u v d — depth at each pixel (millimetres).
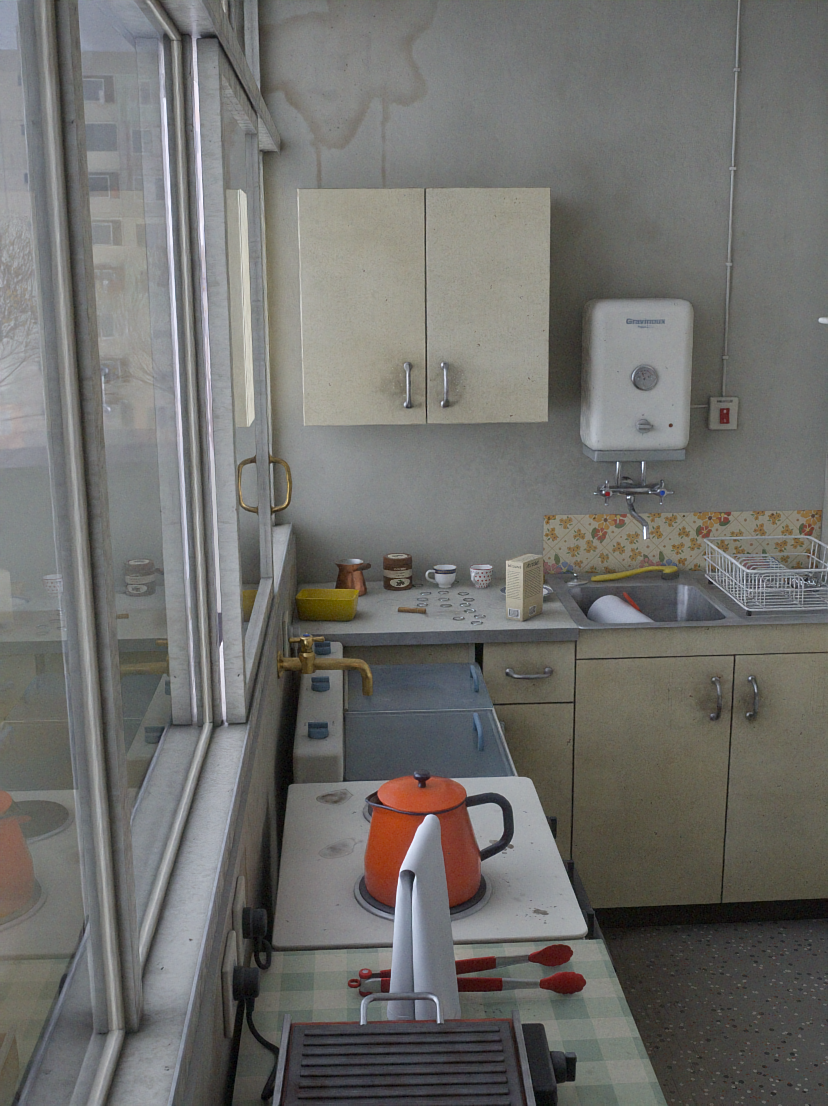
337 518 3398
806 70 3201
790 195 3271
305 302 2998
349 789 2059
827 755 3098
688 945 3152
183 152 1661
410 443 3363
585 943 1559
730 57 3184
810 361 3375
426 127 3181
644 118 3206
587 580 3411
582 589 3377
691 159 3236
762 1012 2857
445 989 1352
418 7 3114
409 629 2966
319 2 3098
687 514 3448
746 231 3286
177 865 1415
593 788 3082
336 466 3366
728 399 3361
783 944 3149
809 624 3017
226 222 1716
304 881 1744
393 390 3058
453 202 2964
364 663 2429
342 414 3064
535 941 1597
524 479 3404
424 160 3199
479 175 3215
